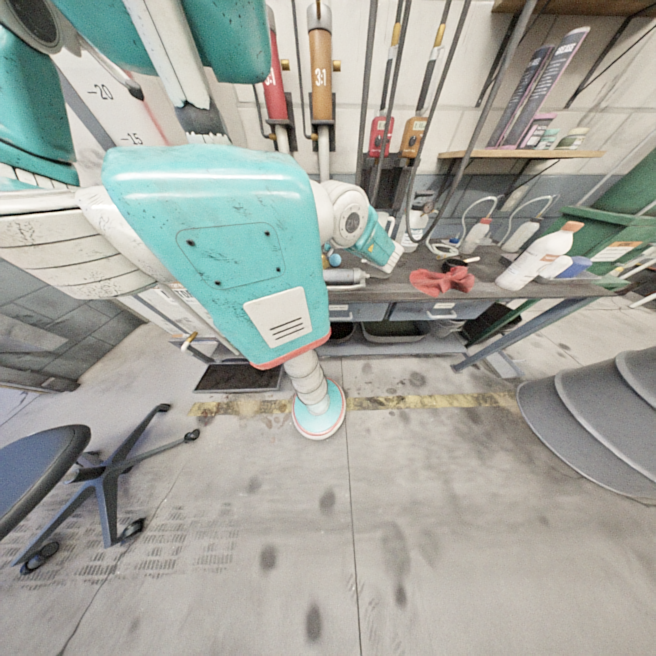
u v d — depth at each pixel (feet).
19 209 0.324
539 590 1.989
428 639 1.781
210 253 0.410
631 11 1.543
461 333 4.941
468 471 2.761
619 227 2.173
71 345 3.853
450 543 2.234
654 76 1.881
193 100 0.354
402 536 2.275
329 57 1.585
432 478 2.698
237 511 2.435
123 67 0.390
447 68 1.424
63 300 3.751
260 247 0.462
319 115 1.840
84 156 1.068
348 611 1.892
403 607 1.910
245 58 0.398
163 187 0.315
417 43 1.678
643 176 2.036
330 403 3.111
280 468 2.781
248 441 3.051
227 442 3.039
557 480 2.686
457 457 2.894
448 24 1.605
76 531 2.297
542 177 2.598
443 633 1.804
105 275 0.437
